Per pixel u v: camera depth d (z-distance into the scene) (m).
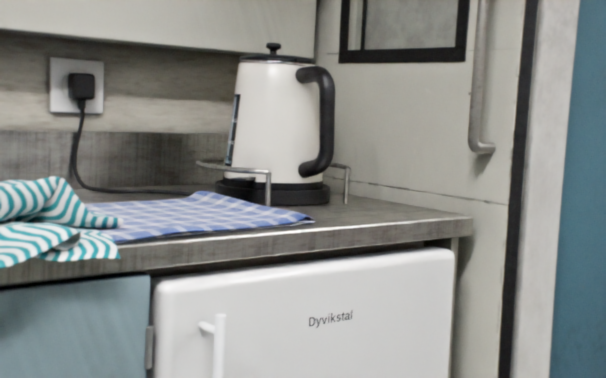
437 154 1.298
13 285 0.827
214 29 1.352
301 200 1.235
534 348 1.275
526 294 1.248
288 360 1.012
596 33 1.331
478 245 1.241
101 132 1.336
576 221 1.360
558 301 1.353
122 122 1.371
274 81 1.231
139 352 0.900
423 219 1.154
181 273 0.978
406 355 1.144
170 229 0.922
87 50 1.321
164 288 0.902
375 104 1.402
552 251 1.277
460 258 1.269
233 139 1.262
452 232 1.190
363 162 1.430
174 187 1.400
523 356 1.260
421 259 1.143
